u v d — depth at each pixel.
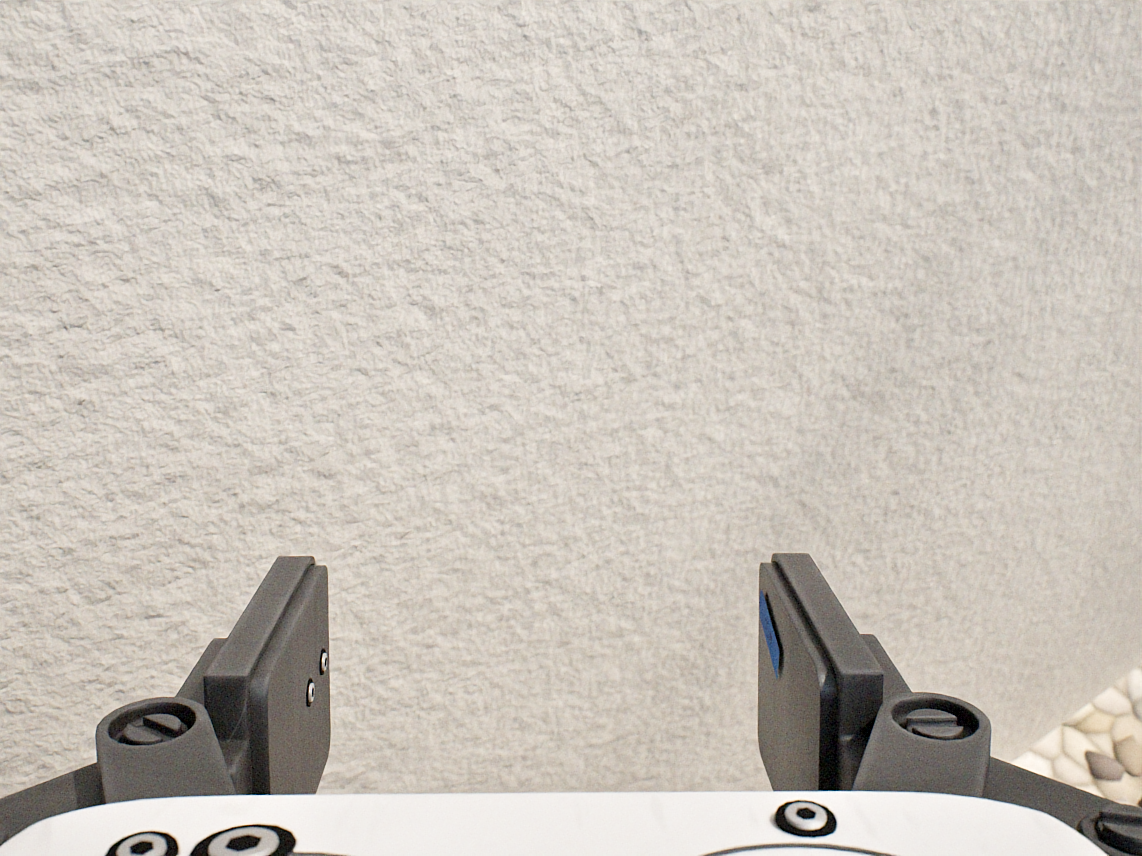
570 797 0.098
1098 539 0.494
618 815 0.095
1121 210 0.369
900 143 0.293
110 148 0.185
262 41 0.190
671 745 0.379
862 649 0.136
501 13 0.212
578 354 0.267
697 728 0.383
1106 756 0.574
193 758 0.117
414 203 0.222
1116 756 0.575
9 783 0.237
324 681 0.165
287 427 0.232
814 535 0.363
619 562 0.314
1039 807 0.116
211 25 0.185
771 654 0.158
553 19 0.219
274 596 0.152
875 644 0.154
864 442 0.353
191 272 0.204
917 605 0.428
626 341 0.273
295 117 0.200
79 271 0.193
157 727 0.125
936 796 0.098
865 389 0.339
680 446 0.304
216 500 0.231
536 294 0.251
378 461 0.249
